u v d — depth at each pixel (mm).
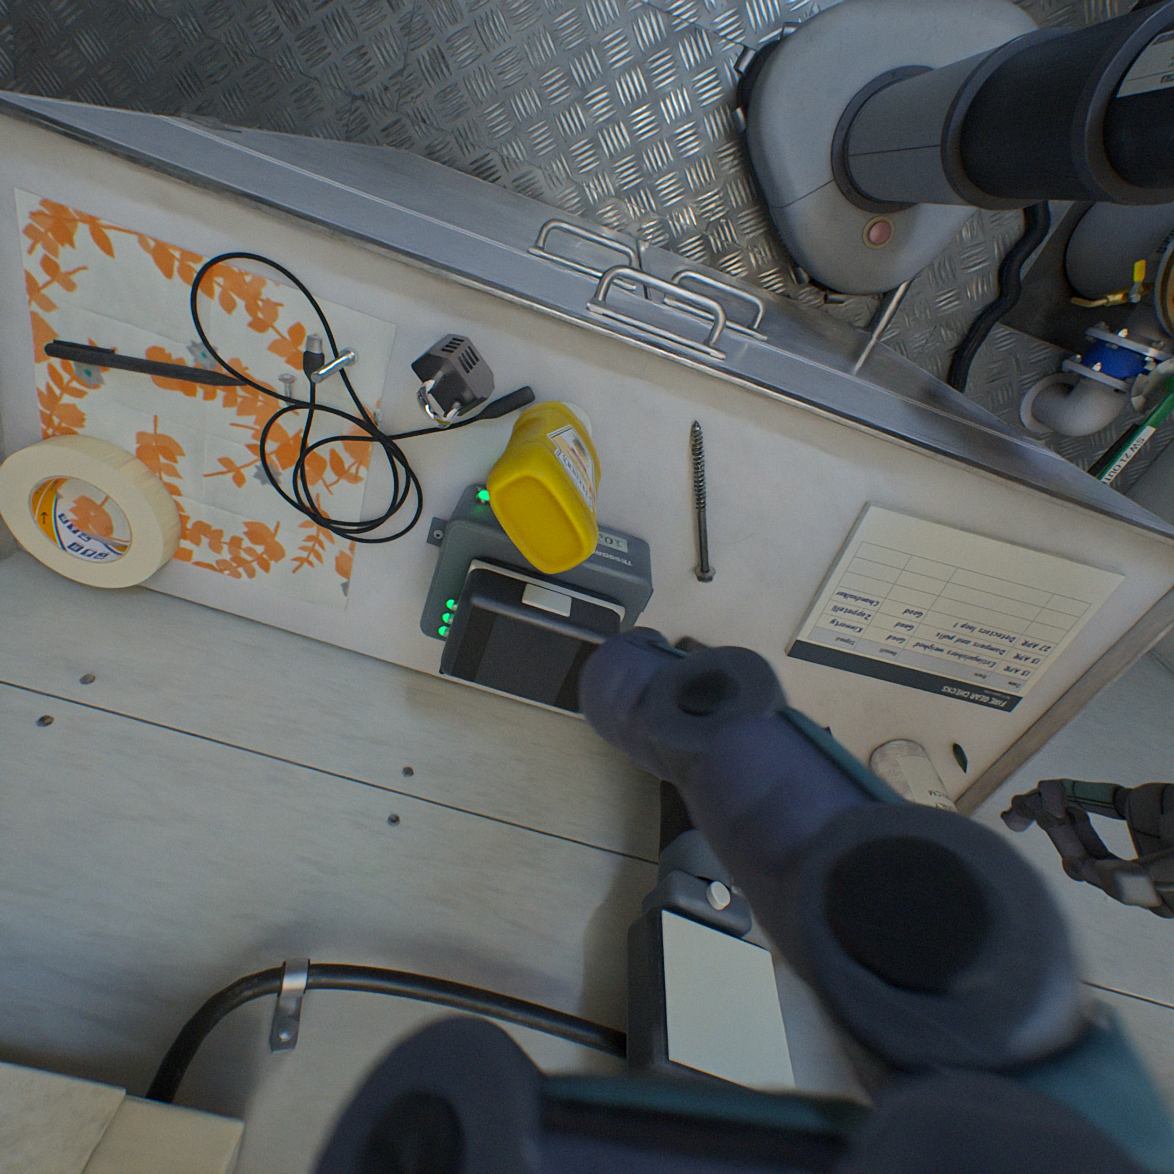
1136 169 447
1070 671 539
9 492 488
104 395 471
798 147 932
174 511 510
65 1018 318
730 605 528
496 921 424
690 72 1111
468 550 442
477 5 1085
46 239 420
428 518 506
